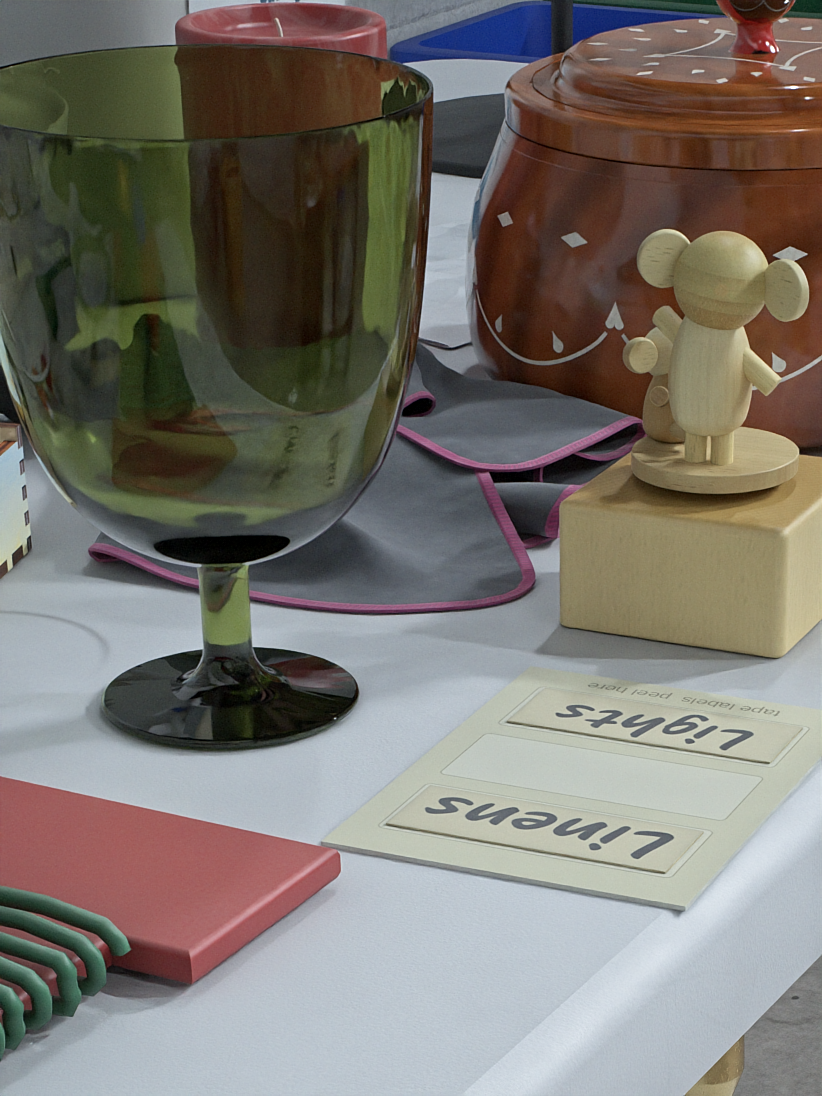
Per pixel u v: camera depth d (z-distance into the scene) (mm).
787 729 754
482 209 981
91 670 798
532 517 882
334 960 646
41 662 804
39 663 803
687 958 660
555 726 757
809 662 799
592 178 935
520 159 961
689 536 796
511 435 918
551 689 779
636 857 687
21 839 679
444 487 896
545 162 949
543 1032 618
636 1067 644
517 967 643
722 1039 686
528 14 3645
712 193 919
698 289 777
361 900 673
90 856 671
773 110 926
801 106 927
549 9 3645
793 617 802
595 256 934
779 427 942
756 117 926
